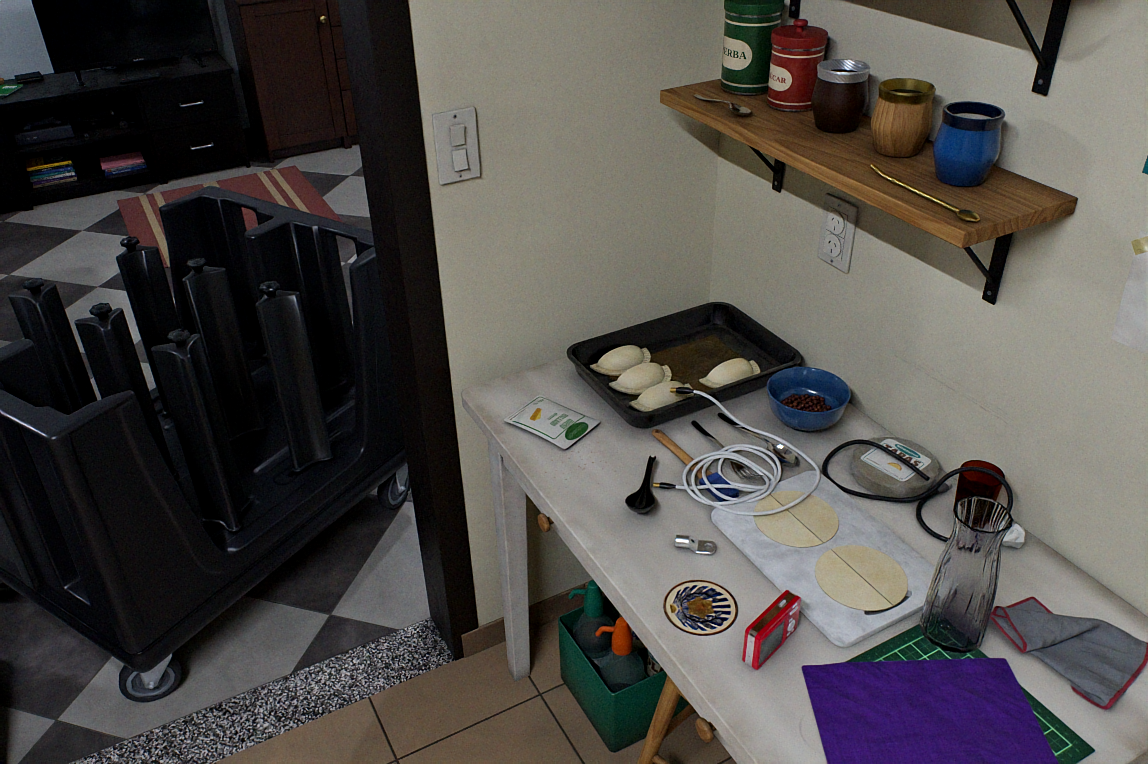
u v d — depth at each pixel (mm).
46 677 2194
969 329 1431
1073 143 1197
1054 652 1233
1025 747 1118
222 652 2243
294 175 4735
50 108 4632
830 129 1417
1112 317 1217
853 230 1583
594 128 1706
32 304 2145
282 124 4813
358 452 2379
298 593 2394
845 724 1152
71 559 2026
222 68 4562
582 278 1854
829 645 1255
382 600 2367
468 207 1660
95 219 4355
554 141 1679
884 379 1628
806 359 1804
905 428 1616
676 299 1999
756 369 1789
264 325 2126
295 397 2266
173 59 4713
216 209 2556
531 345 1873
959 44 1305
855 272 1617
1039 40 1198
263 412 2576
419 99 1525
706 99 1557
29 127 4378
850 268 1625
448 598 2094
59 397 2311
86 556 1820
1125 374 1223
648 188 1826
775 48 1476
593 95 1673
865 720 1156
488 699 2114
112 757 2015
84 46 4374
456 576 2074
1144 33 1082
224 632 2293
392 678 2168
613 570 1378
